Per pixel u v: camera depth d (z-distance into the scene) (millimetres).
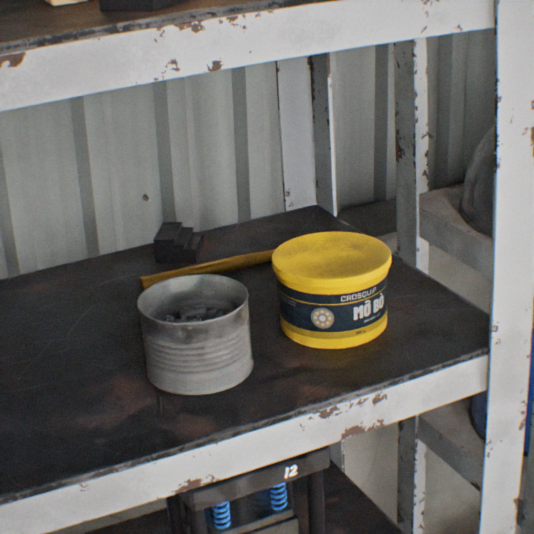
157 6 748
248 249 1233
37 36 693
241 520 1107
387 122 1685
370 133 1697
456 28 839
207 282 999
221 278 992
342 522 1368
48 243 1522
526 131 902
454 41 1674
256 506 1129
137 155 1525
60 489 827
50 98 711
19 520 819
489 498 1055
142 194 1556
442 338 1005
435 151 1774
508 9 848
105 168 1496
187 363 925
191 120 1538
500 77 869
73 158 1483
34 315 1106
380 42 812
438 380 967
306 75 1284
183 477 876
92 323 1081
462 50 1689
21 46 689
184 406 921
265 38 767
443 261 1671
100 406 928
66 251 1538
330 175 1302
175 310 1006
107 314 1098
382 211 1691
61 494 828
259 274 1167
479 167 1288
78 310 1111
